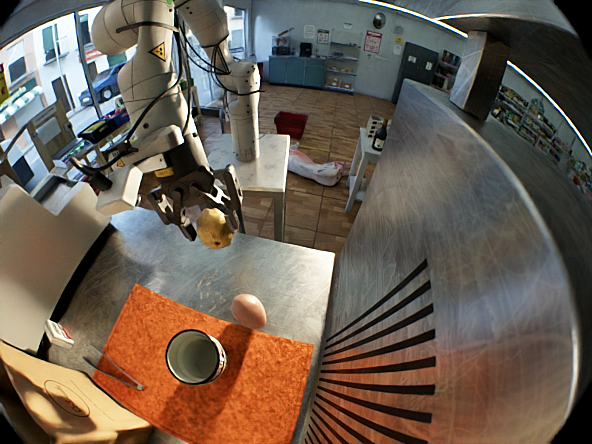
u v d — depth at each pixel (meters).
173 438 0.203
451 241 0.094
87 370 0.243
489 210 0.066
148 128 0.176
